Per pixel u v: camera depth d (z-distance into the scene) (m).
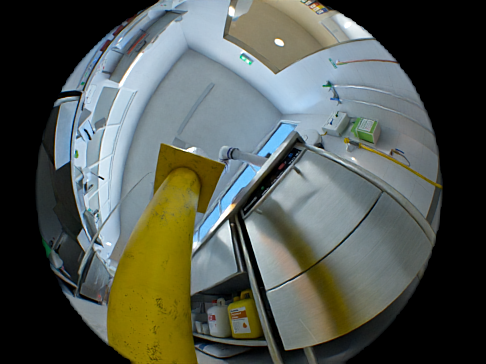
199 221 3.478
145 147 2.109
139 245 0.121
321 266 0.220
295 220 0.362
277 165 0.594
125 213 2.812
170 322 0.062
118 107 0.950
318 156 0.387
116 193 2.162
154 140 2.095
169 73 1.417
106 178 1.531
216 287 0.583
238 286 0.631
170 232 0.168
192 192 0.308
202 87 1.768
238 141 2.508
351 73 0.360
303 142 0.507
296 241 0.321
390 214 0.120
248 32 0.912
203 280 0.556
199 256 0.744
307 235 0.302
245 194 0.615
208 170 0.410
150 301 0.069
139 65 0.661
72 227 0.339
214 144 2.446
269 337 0.172
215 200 3.149
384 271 0.077
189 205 0.262
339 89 0.645
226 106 2.073
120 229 3.076
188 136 2.242
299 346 0.091
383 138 0.476
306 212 0.341
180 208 0.227
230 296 0.821
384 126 0.453
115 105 0.856
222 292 0.683
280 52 1.221
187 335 0.062
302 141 0.516
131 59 0.380
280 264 0.321
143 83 1.069
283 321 0.187
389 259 0.080
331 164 0.327
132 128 1.680
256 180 0.586
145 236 0.137
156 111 1.792
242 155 0.988
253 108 2.177
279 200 0.465
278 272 0.309
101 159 1.157
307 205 0.350
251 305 0.383
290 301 0.220
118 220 2.731
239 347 0.328
